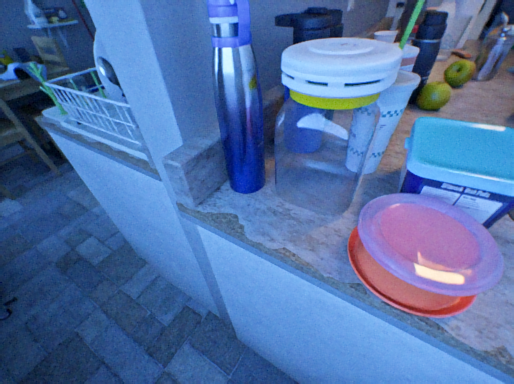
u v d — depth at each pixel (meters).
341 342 0.494
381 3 1.219
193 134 0.434
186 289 1.183
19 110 2.185
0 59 1.917
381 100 0.374
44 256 1.496
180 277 1.090
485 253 0.336
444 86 0.630
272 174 0.498
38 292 1.317
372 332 0.401
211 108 0.450
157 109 0.396
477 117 0.631
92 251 1.504
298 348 0.678
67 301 1.269
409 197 0.367
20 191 2.011
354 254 0.342
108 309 1.224
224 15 0.276
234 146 0.385
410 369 0.408
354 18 0.952
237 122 0.355
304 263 0.341
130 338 1.117
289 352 0.754
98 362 1.052
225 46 0.297
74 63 2.638
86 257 1.472
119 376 1.009
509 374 0.249
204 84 0.415
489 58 0.777
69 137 0.726
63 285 1.340
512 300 0.287
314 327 0.522
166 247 0.902
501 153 0.332
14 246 1.570
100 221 1.695
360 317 0.392
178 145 0.428
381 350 0.422
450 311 0.273
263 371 0.994
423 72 0.656
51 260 1.470
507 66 0.920
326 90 0.264
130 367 1.031
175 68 0.358
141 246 1.138
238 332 0.990
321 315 0.467
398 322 0.297
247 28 0.278
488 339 0.259
